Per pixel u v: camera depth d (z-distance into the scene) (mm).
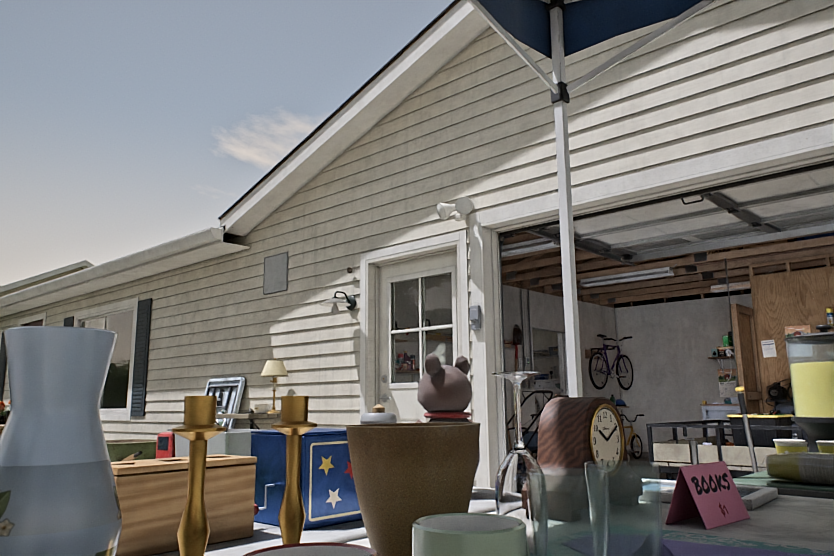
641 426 11571
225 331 6707
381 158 5463
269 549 406
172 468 876
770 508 1174
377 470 682
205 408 615
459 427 689
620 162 4024
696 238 5768
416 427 673
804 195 4443
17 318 10808
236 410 6224
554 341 12919
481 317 4562
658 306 11633
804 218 6027
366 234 5466
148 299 7857
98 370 534
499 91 4713
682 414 11136
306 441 1013
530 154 4471
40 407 507
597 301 11720
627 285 10166
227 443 1281
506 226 4646
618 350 11395
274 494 1042
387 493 677
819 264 8498
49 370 509
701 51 3774
